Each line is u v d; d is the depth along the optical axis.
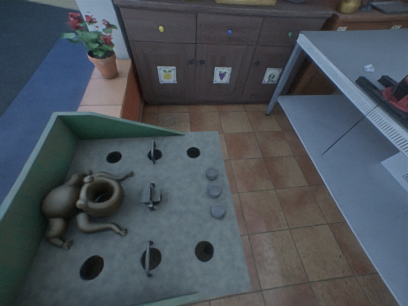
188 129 1.742
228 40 1.410
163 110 1.865
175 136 0.633
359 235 1.061
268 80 1.773
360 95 0.899
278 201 1.392
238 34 1.384
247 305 1.011
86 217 0.416
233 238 0.456
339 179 1.279
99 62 1.148
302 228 1.287
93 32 1.084
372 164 1.386
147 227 0.453
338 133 1.557
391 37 1.345
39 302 0.362
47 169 0.446
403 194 1.254
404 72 1.055
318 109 1.729
